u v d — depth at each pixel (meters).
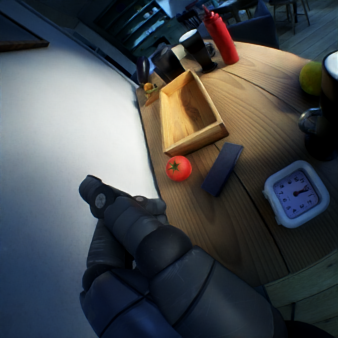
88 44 2.046
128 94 0.701
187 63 0.519
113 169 0.272
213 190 0.235
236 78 0.303
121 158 0.318
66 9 0.982
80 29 1.443
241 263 0.159
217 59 0.390
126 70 2.634
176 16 1.966
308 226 0.119
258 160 0.207
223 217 0.211
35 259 0.074
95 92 0.400
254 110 0.242
